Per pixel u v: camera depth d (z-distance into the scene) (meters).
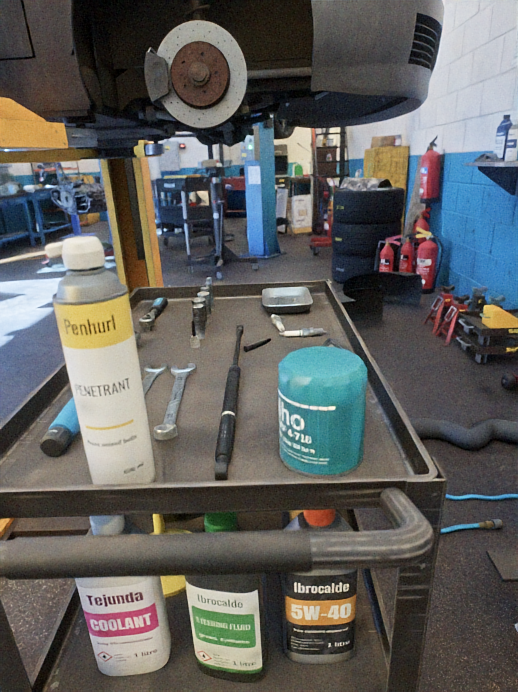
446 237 3.912
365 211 4.011
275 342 0.841
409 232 4.614
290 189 10.786
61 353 3.025
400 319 3.353
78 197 5.385
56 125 1.561
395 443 0.526
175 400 0.634
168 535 0.333
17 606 1.261
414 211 4.516
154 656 0.611
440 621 1.164
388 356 2.737
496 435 1.855
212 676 0.608
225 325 0.944
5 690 0.528
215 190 4.749
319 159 8.214
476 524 1.439
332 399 0.438
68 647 0.660
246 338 0.867
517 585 1.251
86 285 0.386
